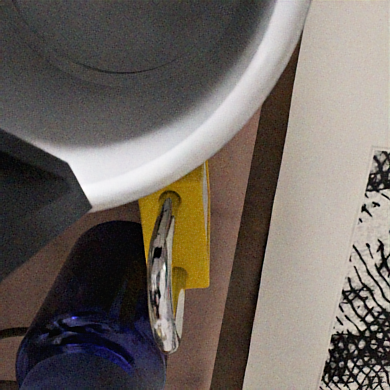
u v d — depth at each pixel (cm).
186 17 20.5
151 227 16.4
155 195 16.0
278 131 23.0
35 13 20.6
